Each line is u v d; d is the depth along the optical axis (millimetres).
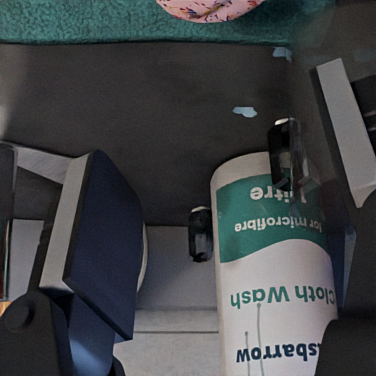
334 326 62
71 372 86
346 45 304
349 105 94
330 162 438
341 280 570
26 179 443
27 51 297
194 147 407
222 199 416
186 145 404
